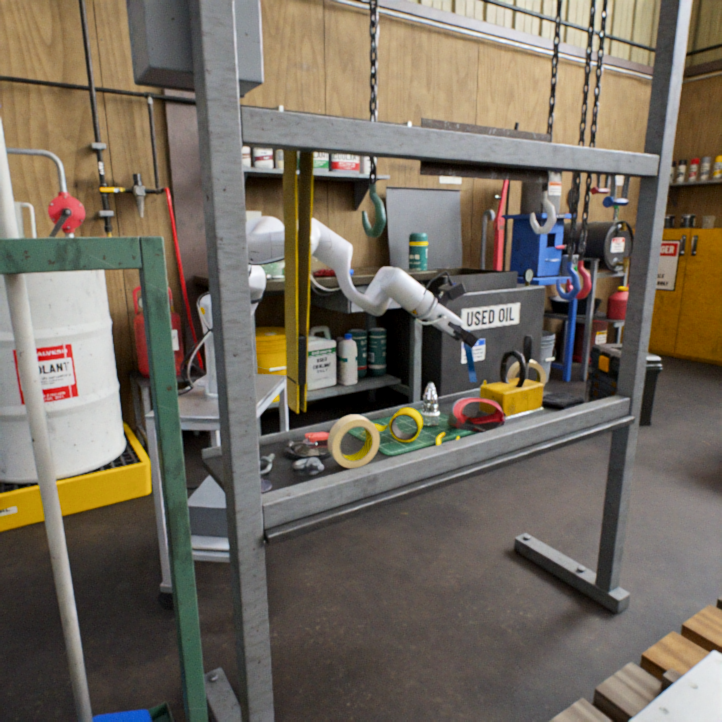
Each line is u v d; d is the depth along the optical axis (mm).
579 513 2170
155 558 1896
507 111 3925
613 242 3861
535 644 1487
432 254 3671
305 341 1025
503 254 3954
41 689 1355
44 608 1648
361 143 878
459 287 1430
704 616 1393
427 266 3658
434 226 3657
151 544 1982
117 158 2639
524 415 1467
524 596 1682
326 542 1984
